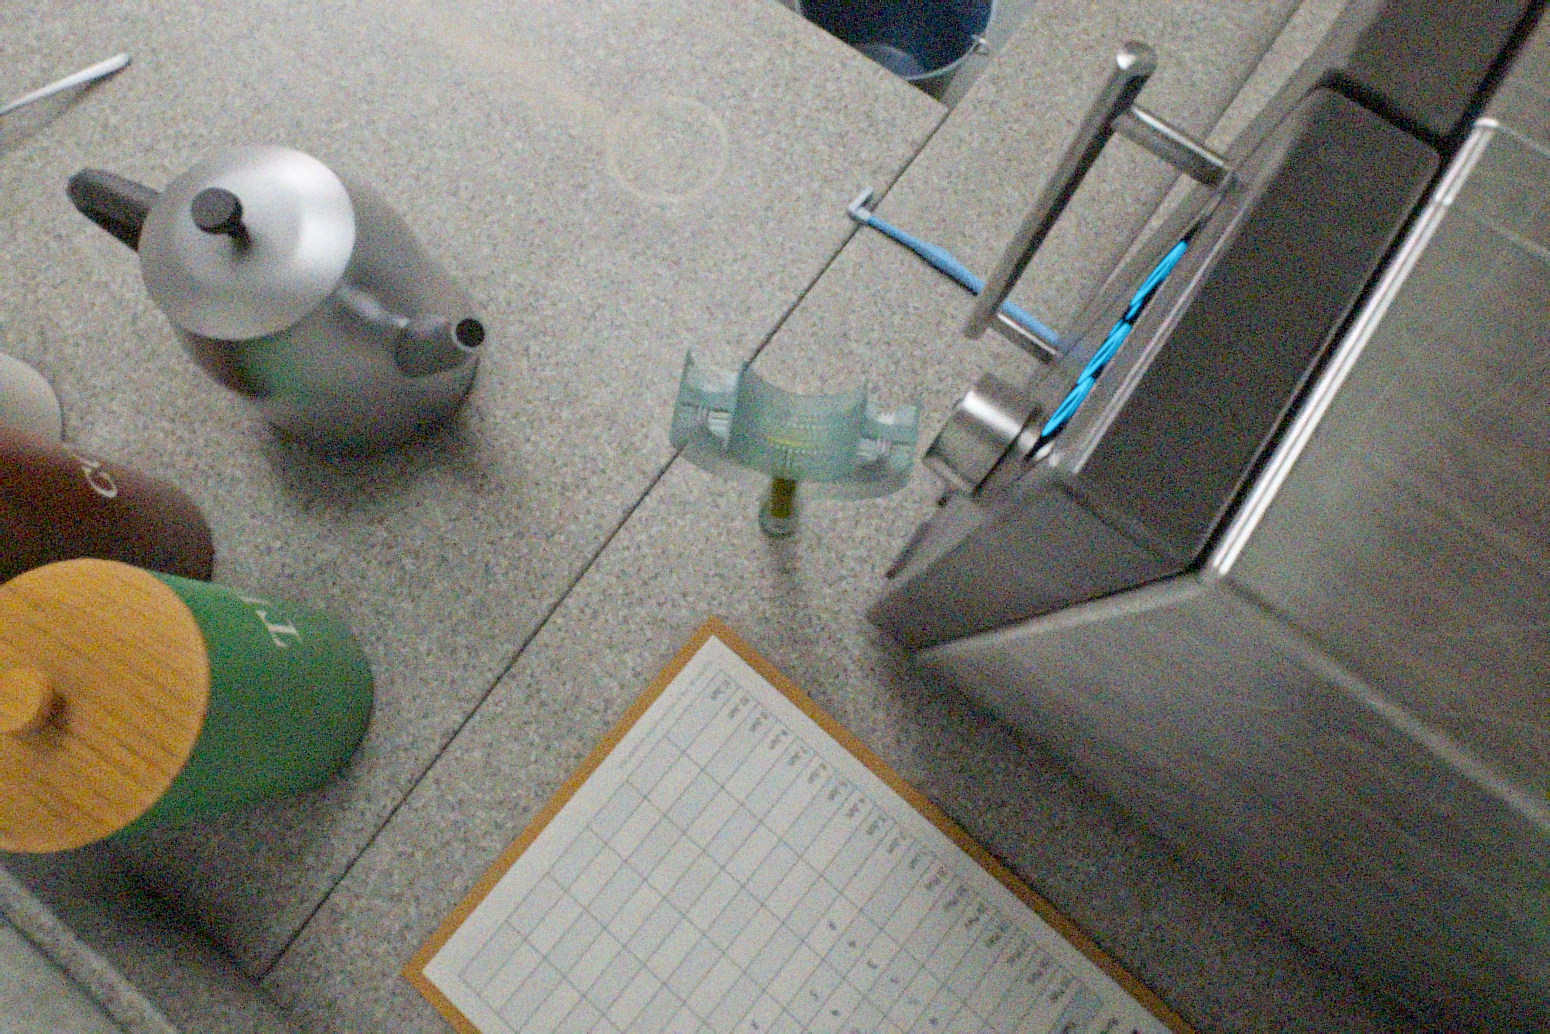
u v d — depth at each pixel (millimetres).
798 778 412
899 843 406
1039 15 523
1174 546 153
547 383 463
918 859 404
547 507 447
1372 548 150
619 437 456
